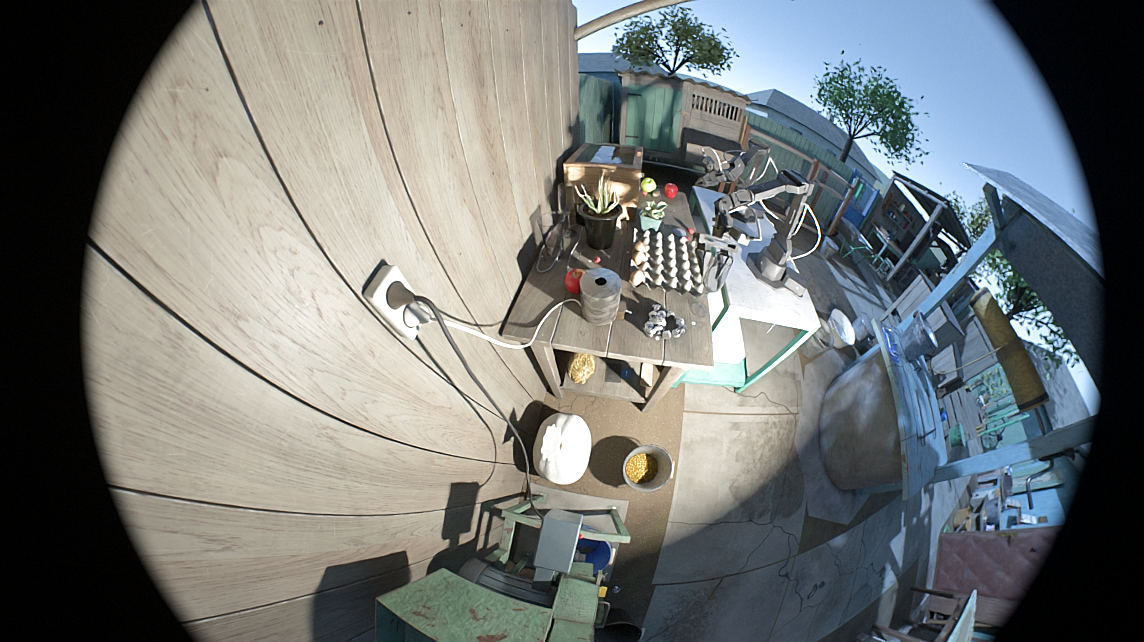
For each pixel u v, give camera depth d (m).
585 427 0.951
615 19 0.388
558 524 0.359
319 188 0.099
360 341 0.218
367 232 0.200
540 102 0.537
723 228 0.533
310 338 0.130
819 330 1.359
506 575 0.296
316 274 0.131
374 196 0.191
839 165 1.918
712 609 0.453
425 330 0.370
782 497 0.844
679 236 0.925
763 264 0.748
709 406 1.260
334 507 0.102
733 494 0.933
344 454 0.159
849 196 1.701
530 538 0.827
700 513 0.897
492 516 0.646
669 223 0.979
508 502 0.815
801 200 0.486
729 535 0.779
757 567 0.581
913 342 0.448
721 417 1.215
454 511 0.421
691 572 0.669
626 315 0.699
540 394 1.203
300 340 0.114
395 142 0.181
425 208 0.302
